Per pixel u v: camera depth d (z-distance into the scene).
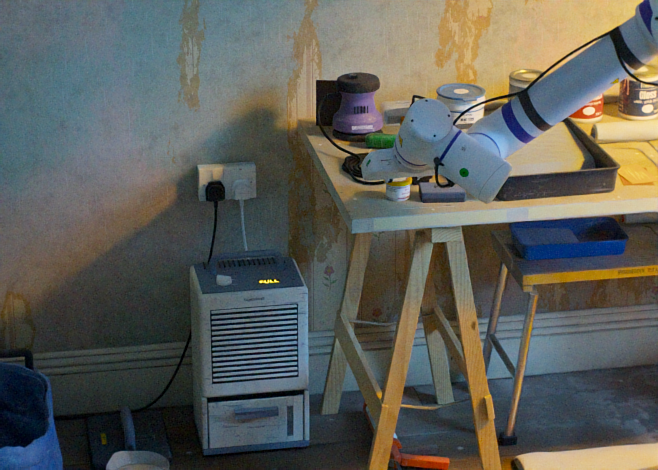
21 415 4.329
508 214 4.255
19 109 4.721
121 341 5.002
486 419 4.532
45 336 4.957
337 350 4.977
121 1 4.669
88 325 4.968
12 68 4.680
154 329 5.006
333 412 5.042
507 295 5.162
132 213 4.877
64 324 4.954
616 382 5.212
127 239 4.900
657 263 4.784
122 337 4.998
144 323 4.995
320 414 5.043
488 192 3.969
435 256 5.079
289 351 4.742
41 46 4.673
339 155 4.572
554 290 5.183
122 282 4.941
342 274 5.048
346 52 4.824
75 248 4.883
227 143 4.855
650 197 4.307
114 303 4.958
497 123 4.072
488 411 4.514
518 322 5.188
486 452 4.565
